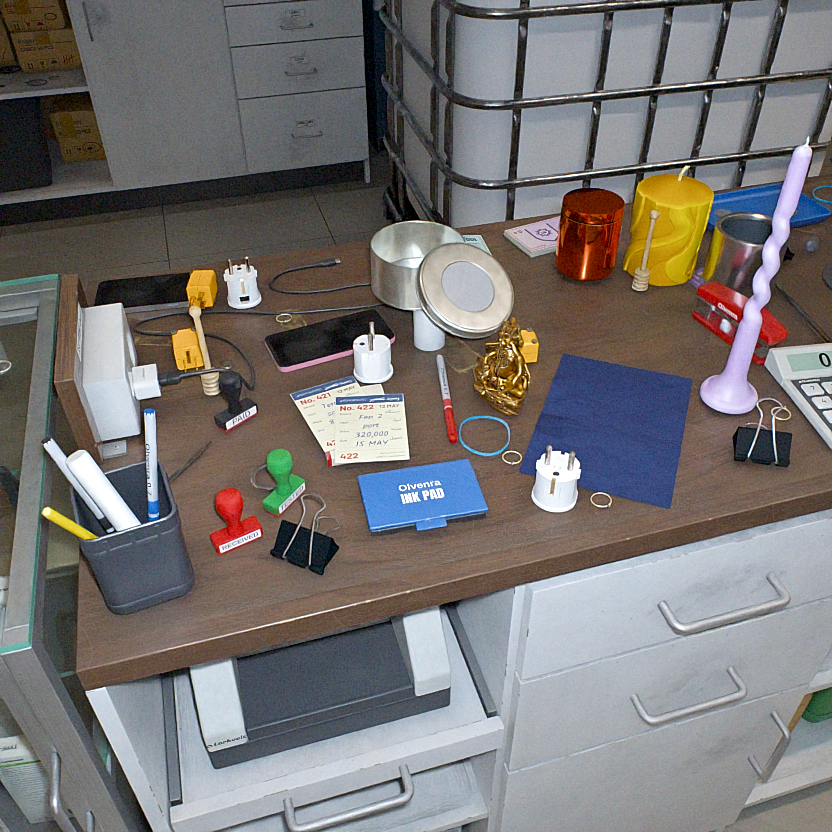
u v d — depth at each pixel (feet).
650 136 7.230
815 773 4.586
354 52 10.101
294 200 10.886
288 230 10.241
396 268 2.984
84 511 2.242
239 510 2.340
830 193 4.251
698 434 2.818
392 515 2.477
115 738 2.350
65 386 2.491
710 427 2.846
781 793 4.513
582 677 2.926
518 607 2.638
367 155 10.975
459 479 2.593
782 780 4.557
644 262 3.443
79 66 10.092
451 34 6.700
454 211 7.683
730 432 2.825
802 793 4.830
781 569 2.850
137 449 2.774
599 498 2.588
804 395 2.908
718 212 4.051
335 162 10.971
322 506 2.568
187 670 3.242
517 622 2.691
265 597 2.301
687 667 3.111
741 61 7.086
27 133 9.827
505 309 2.975
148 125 9.946
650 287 3.553
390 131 9.511
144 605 2.249
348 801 3.630
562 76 6.762
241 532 2.415
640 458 2.720
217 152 10.384
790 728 4.575
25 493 2.425
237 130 10.285
